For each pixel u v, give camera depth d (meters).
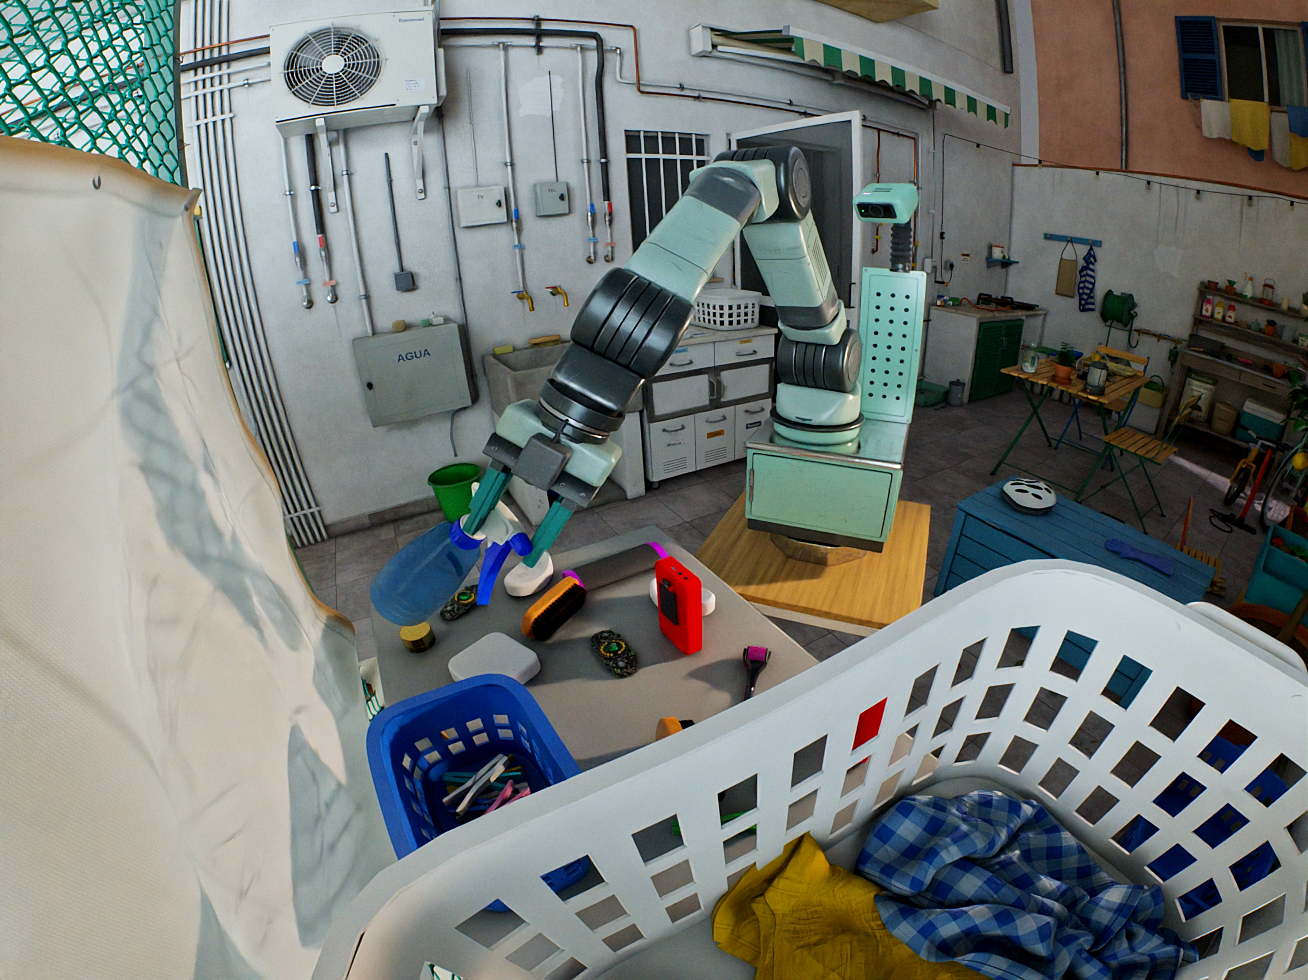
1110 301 3.537
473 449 2.913
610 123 2.443
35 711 0.116
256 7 1.361
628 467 2.845
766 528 0.969
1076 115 4.845
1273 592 1.127
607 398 0.397
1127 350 3.717
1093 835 0.327
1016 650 1.697
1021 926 0.247
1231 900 0.182
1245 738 0.974
